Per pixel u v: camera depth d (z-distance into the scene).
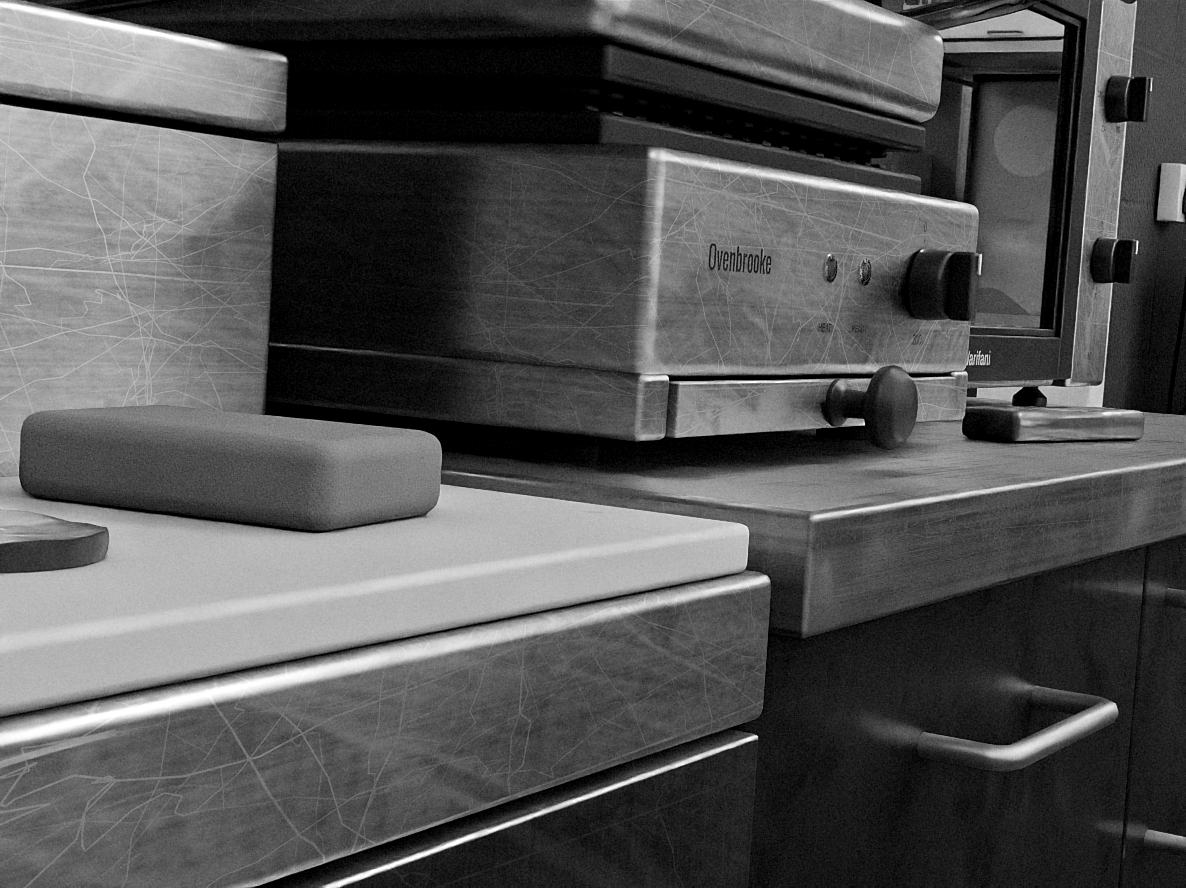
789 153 0.828
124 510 0.528
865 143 0.913
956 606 0.778
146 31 0.625
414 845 0.458
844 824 0.705
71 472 0.531
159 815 0.377
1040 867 0.899
